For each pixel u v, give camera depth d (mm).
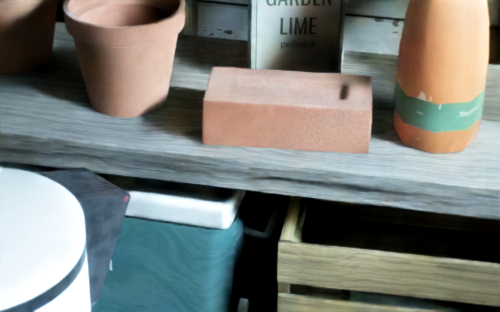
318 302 1558
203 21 1889
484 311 1721
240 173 1488
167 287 1642
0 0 1588
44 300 1149
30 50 1658
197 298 1640
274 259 1911
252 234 1660
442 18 1400
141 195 1573
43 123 1544
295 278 1545
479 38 1425
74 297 1197
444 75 1426
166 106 1591
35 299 1139
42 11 1635
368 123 1461
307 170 1456
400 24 1823
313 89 1519
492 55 1818
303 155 1480
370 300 1722
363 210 1832
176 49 1752
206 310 1647
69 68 1689
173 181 1601
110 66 1511
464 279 1502
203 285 1625
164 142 1504
